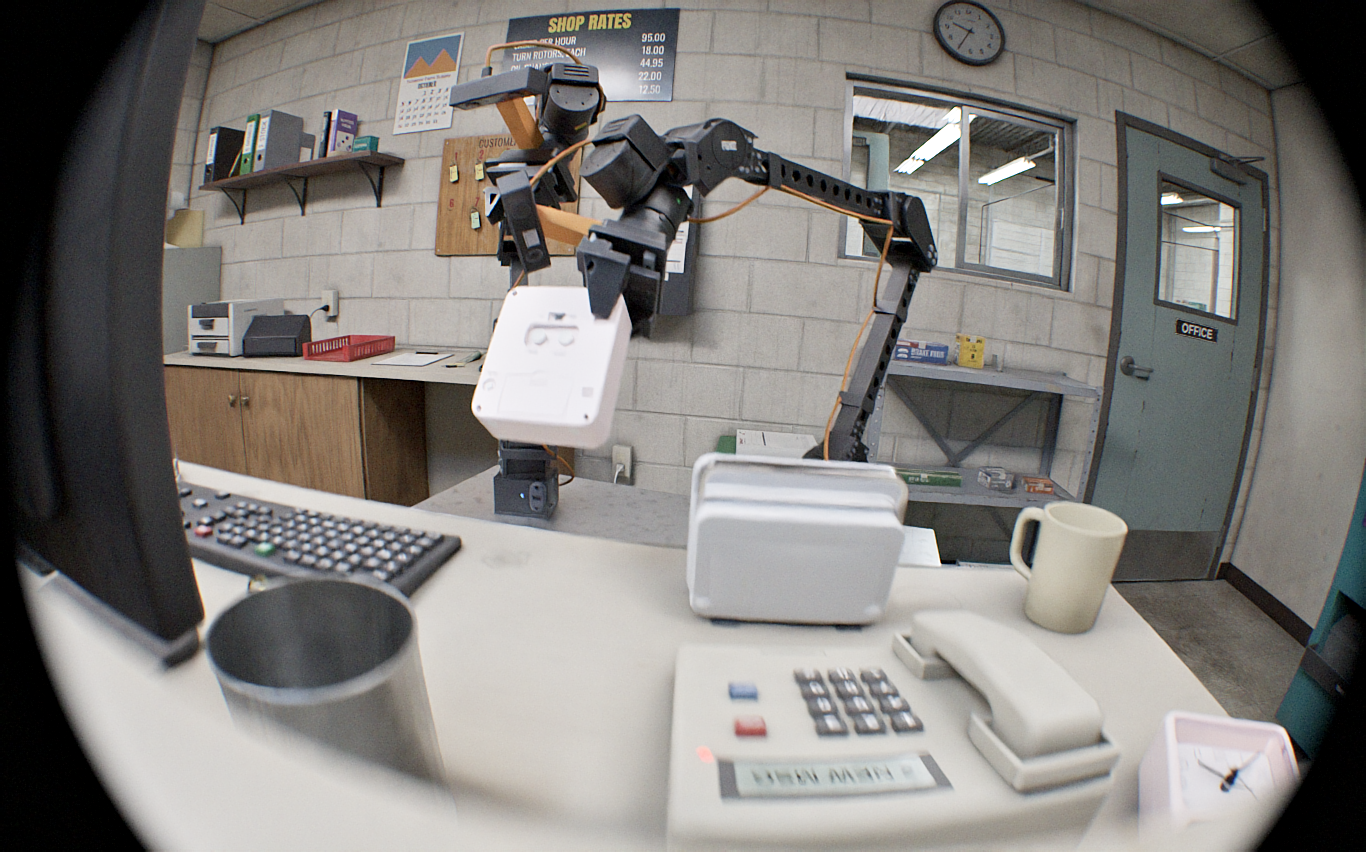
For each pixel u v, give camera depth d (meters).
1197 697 0.337
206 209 2.463
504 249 1.120
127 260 0.157
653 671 0.411
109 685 0.051
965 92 2.062
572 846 0.052
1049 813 0.209
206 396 2.127
